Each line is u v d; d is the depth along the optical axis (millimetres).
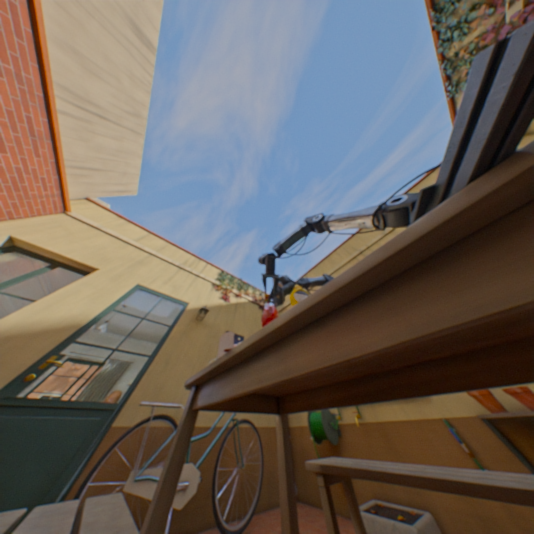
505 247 149
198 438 1310
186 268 3009
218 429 1653
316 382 677
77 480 1006
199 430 1551
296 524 567
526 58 109
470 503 950
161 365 1716
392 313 200
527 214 149
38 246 1745
